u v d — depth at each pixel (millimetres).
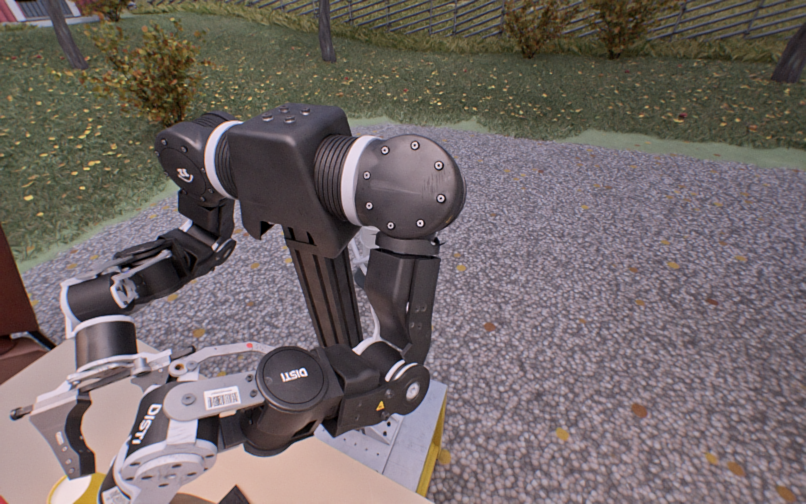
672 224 2230
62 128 3771
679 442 1208
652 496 1088
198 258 536
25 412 357
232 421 300
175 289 501
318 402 281
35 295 1956
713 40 6340
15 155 3290
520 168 2970
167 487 235
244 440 292
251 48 7072
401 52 7680
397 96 4875
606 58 6269
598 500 1086
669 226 2214
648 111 3900
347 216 365
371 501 532
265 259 2125
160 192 2906
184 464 224
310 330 1672
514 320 1666
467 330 1631
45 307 1876
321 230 385
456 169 322
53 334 1722
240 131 345
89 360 367
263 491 549
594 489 1109
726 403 1308
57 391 369
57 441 343
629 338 1557
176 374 257
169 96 3429
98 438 626
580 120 3775
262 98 4913
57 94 4524
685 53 6133
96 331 381
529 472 1155
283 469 573
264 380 272
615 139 3386
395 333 388
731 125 3437
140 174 3090
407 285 349
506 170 2952
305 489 549
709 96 4177
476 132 3705
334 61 6762
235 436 291
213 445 239
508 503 1090
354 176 338
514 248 2105
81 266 2150
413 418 855
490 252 2084
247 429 290
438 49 7758
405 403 363
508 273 1931
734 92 4363
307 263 478
